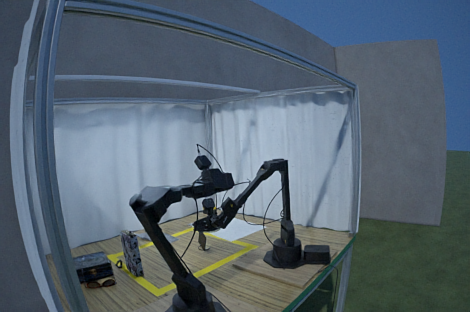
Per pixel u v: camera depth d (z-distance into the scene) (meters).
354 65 4.116
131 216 1.595
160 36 1.842
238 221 1.785
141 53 1.741
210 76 2.257
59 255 0.305
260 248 1.314
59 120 1.196
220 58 2.330
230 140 1.957
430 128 3.417
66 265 0.317
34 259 0.421
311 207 1.618
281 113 1.679
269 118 1.724
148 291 0.926
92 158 1.380
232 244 1.408
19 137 0.269
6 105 1.048
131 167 1.582
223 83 2.378
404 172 3.788
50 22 0.268
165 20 0.429
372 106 4.026
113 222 1.488
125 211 1.571
